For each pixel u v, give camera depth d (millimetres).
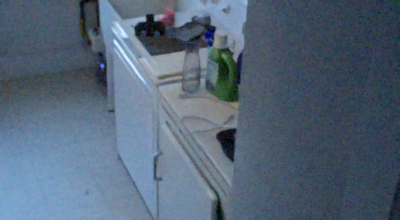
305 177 1528
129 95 3088
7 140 3817
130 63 2963
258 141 1738
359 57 1236
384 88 1118
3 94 4284
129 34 3016
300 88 1471
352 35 1244
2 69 4394
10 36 4314
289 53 1488
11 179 3494
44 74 4547
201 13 3269
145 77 2780
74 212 3277
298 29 1430
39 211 3274
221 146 2235
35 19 4324
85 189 3442
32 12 4290
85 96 4300
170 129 2564
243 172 1874
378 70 1125
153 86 2691
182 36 3000
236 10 3068
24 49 4404
